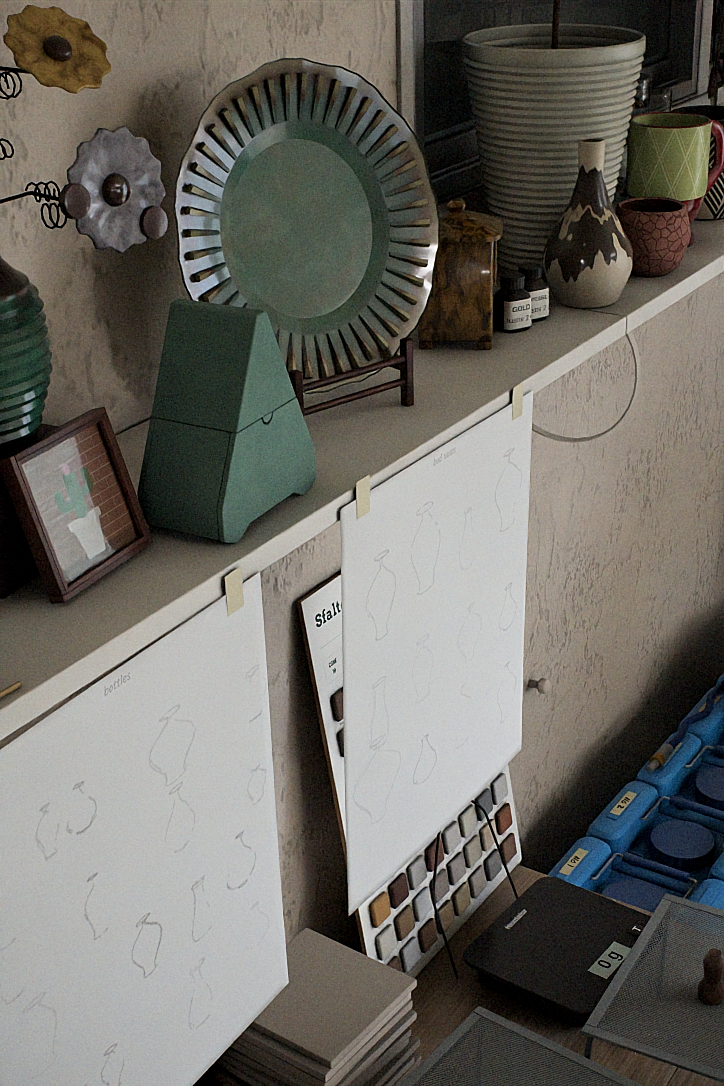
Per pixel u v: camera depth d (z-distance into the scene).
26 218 1.173
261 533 1.126
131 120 1.245
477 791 1.494
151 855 1.071
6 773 0.931
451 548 1.341
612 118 1.573
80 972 1.033
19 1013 0.991
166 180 1.294
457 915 1.883
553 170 1.585
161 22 1.251
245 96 1.233
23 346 1.000
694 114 1.764
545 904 1.873
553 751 2.257
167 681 1.044
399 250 1.345
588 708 2.342
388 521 1.243
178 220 1.204
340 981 1.591
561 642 2.202
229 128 1.230
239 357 1.086
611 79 1.547
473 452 1.339
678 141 1.707
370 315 1.333
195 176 1.213
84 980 1.039
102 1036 1.070
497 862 1.950
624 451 2.244
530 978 1.758
